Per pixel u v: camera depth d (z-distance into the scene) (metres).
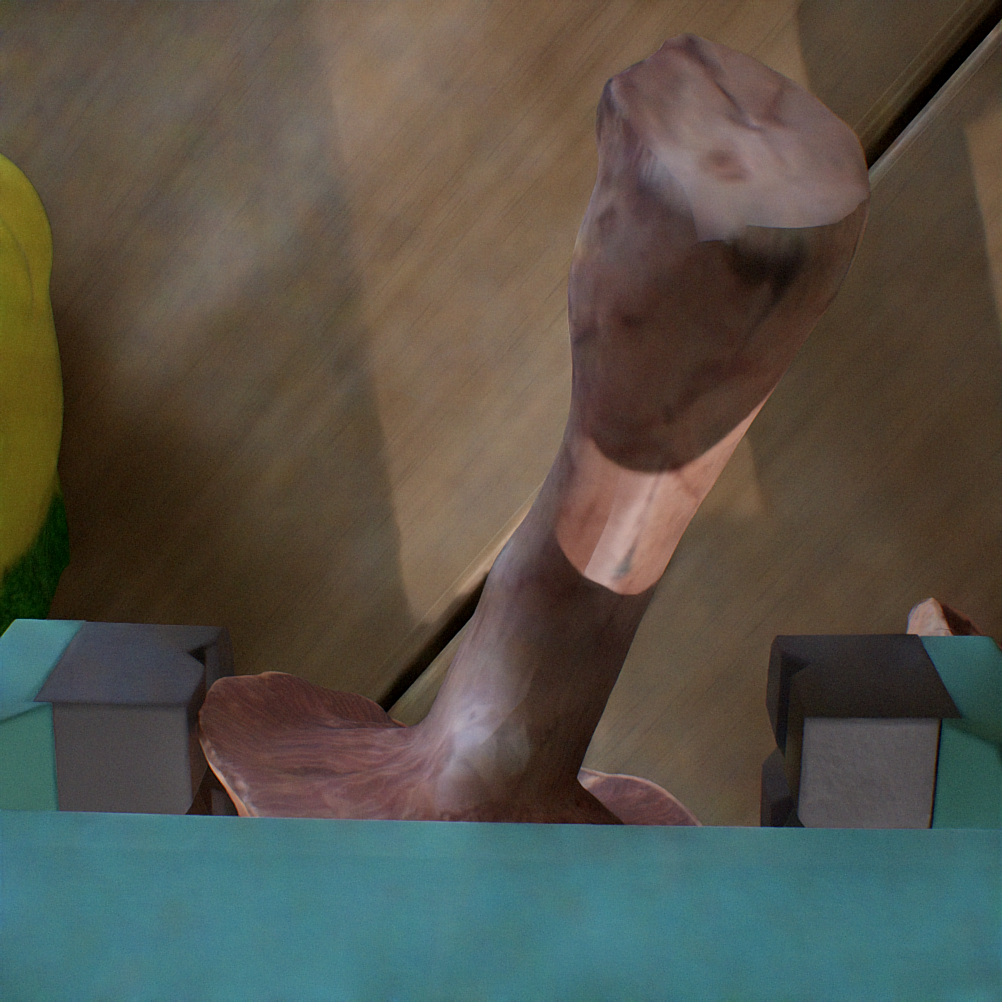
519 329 0.195
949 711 0.111
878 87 0.182
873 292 0.181
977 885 0.071
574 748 0.115
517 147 0.196
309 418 0.205
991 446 0.176
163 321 0.212
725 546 0.186
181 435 0.211
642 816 0.130
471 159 0.198
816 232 0.098
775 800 0.124
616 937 0.068
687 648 0.187
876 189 0.181
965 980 0.065
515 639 0.112
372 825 0.078
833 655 0.120
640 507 0.106
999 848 0.075
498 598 0.113
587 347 0.104
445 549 0.198
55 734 0.113
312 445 0.204
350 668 0.201
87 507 0.215
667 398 0.102
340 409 0.203
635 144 0.100
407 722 0.199
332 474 0.203
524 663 0.112
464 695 0.114
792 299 0.099
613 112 0.102
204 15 0.212
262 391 0.207
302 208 0.206
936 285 0.179
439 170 0.200
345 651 0.202
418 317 0.200
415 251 0.200
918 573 0.178
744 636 0.185
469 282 0.198
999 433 0.176
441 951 0.067
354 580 0.202
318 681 0.203
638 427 0.103
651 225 0.099
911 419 0.179
